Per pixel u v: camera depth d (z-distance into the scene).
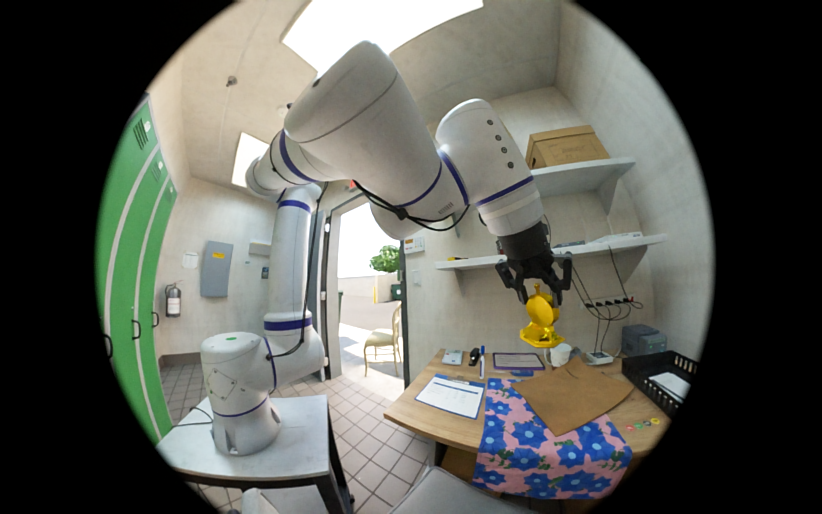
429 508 0.158
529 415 0.268
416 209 0.186
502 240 0.214
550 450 0.144
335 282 1.743
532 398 0.319
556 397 0.285
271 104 0.742
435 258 0.998
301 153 0.112
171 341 0.720
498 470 0.171
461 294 0.870
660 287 0.237
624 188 0.392
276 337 0.326
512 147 0.145
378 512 0.244
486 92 0.812
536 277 0.210
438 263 0.711
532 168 0.649
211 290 1.267
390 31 0.427
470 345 0.795
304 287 0.442
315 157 0.108
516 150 0.147
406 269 1.106
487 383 0.473
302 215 0.464
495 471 0.173
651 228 0.276
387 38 0.470
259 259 1.994
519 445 0.189
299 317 0.382
